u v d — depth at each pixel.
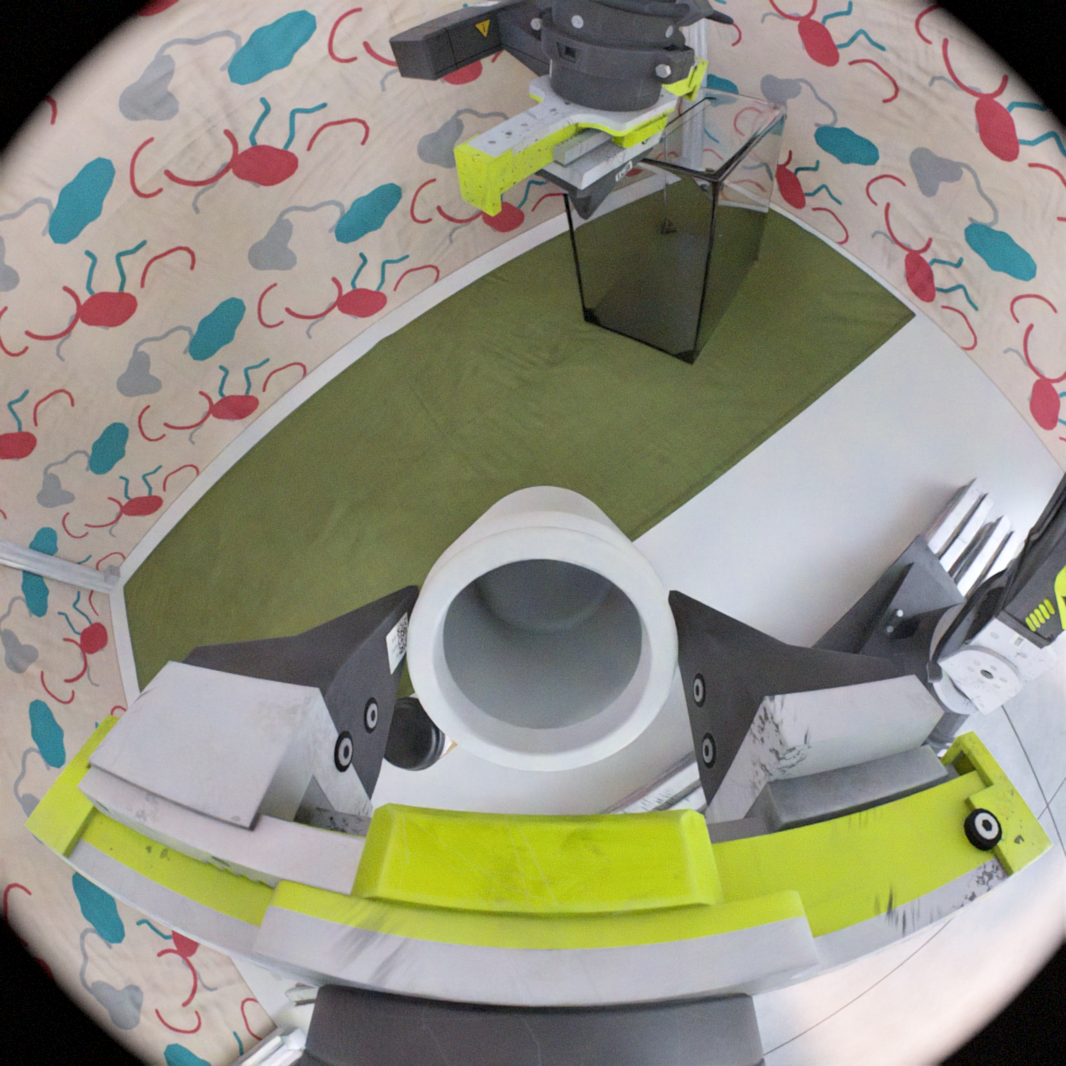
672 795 0.336
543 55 0.134
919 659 0.267
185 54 0.168
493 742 0.112
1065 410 0.308
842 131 0.362
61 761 0.339
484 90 0.390
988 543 0.329
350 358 0.618
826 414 0.451
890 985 0.597
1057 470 0.353
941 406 0.421
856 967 0.661
